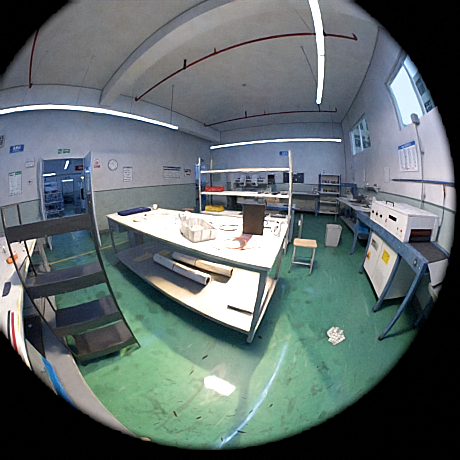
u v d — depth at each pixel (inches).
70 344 18.74
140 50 56.79
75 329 17.31
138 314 46.55
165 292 54.01
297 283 63.31
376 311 23.74
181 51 72.51
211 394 16.49
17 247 19.56
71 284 19.86
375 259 40.09
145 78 99.48
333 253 84.37
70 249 90.84
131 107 129.61
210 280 61.40
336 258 76.99
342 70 58.17
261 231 47.00
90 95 87.50
